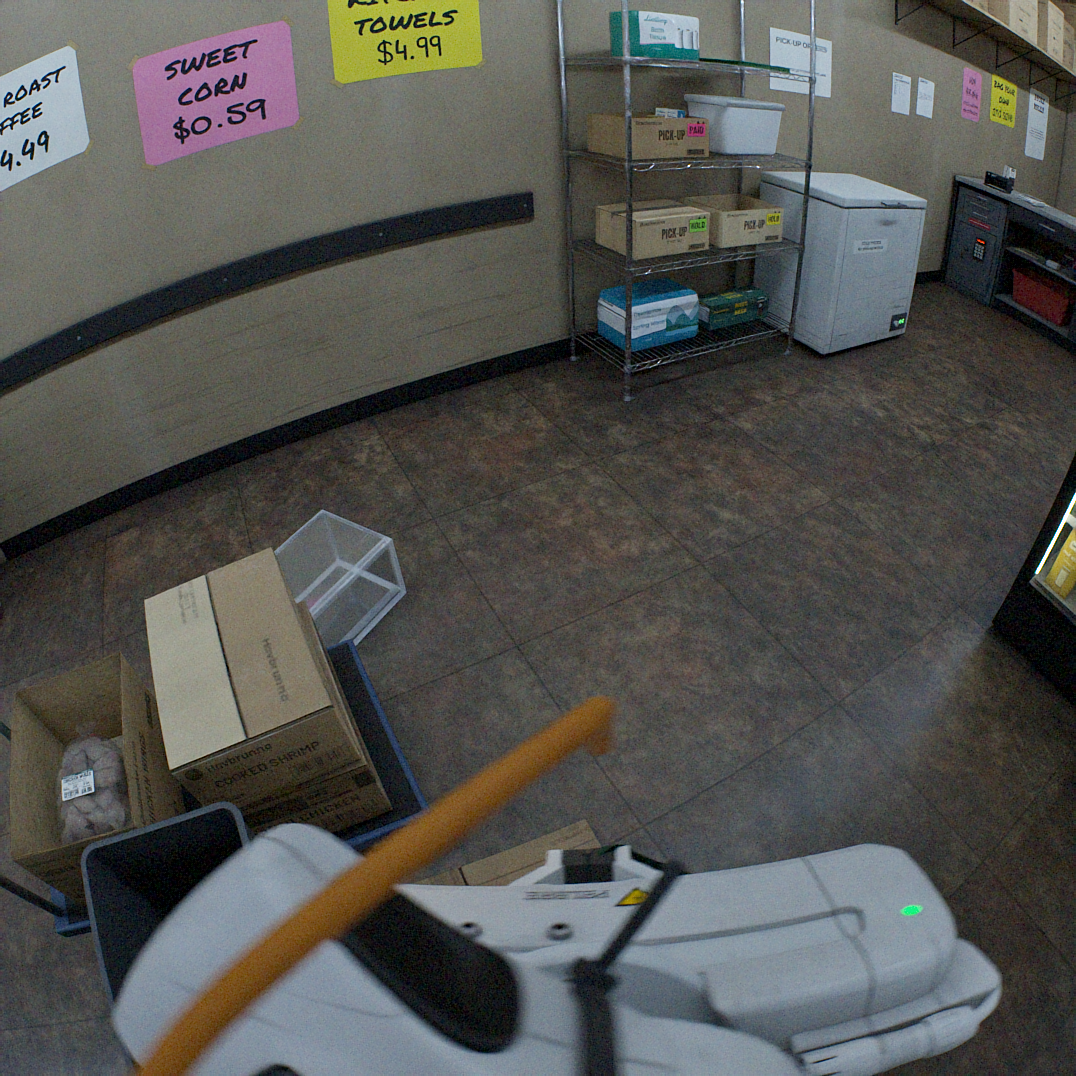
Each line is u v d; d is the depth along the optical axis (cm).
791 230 274.5
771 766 141.4
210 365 219.1
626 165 200.4
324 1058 5.6
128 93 141.0
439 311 254.5
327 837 8.2
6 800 128.7
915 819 124.5
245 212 191.6
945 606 173.2
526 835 133.0
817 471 226.1
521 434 250.5
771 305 310.1
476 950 7.8
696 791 138.6
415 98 193.7
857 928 12.7
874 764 137.8
